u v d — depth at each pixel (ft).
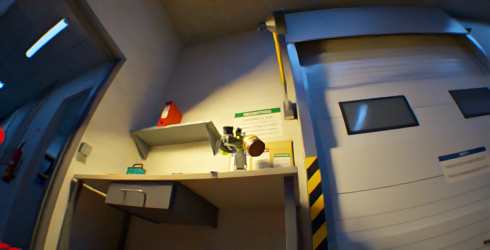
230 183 2.904
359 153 3.997
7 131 8.326
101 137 4.580
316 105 5.183
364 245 2.856
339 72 5.885
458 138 3.418
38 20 5.259
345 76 5.734
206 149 5.633
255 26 8.790
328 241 3.190
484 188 2.611
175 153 5.816
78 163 3.773
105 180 3.297
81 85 6.806
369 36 6.931
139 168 4.949
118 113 5.281
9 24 4.908
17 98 9.088
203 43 9.358
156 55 7.350
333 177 3.864
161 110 7.144
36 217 2.646
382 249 2.718
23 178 4.638
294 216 2.307
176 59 8.882
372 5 7.359
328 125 4.754
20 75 7.500
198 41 9.457
